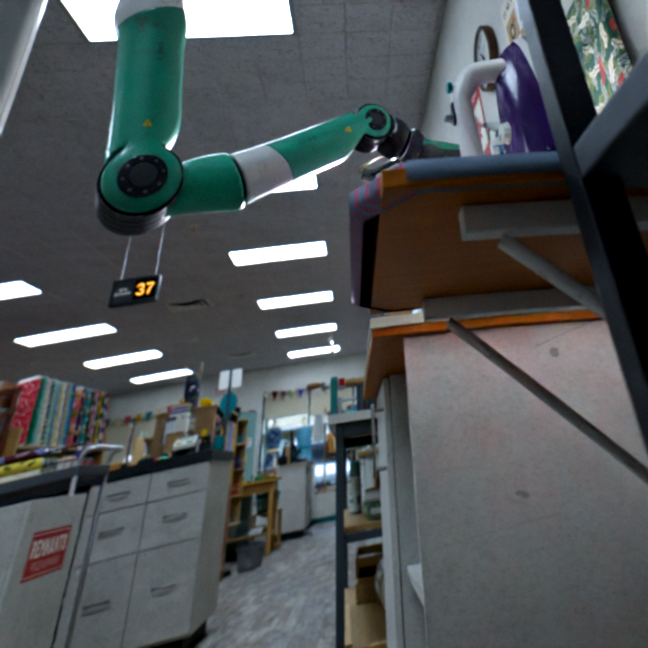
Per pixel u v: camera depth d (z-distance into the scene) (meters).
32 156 4.630
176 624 4.117
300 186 5.792
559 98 0.557
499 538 1.154
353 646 2.559
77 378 12.389
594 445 1.239
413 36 3.842
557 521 1.174
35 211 5.485
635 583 1.144
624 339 0.456
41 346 9.722
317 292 9.563
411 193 0.591
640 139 0.452
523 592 1.122
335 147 0.963
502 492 1.187
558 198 0.649
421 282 0.918
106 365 11.753
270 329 11.461
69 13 3.294
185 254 7.103
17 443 6.340
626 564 1.155
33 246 6.189
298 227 6.846
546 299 1.029
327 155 0.955
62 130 4.360
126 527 4.331
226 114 4.446
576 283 0.608
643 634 1.113
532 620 1.106
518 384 1.281
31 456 3.405
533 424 1.247
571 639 1.100
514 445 1.226
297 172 0.926
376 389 2.168
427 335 1.315
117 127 0.851
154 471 4.503
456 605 1.106
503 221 0.629
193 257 7.241
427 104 4.556
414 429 1.225
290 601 5.239
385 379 1.864
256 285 8.713
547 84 0.579
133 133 0.841
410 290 0.955
